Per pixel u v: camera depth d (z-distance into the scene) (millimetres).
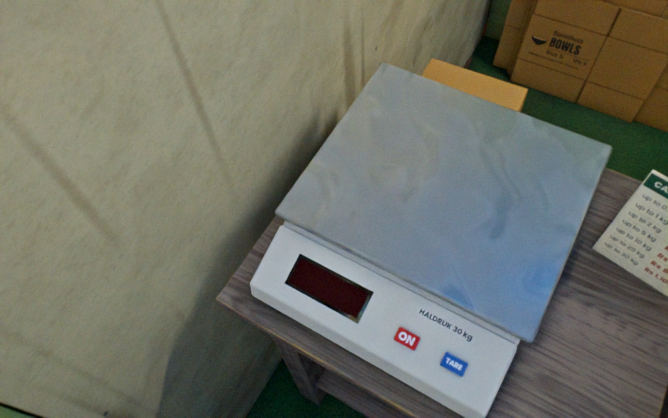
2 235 421
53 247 474
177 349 766
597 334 628
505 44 1619
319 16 724
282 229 660
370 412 1034
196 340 809
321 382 1069
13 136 393
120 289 587
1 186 402
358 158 686
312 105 822
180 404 855
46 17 377
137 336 657
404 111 720
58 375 554
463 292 584
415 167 673
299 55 721
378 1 879
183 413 881
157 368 737
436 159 676
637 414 581
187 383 845
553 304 650
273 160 784
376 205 648
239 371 1035
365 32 885
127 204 537
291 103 758
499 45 1631
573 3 1415
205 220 685
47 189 441
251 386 1140
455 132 696
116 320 604
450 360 574
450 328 586
